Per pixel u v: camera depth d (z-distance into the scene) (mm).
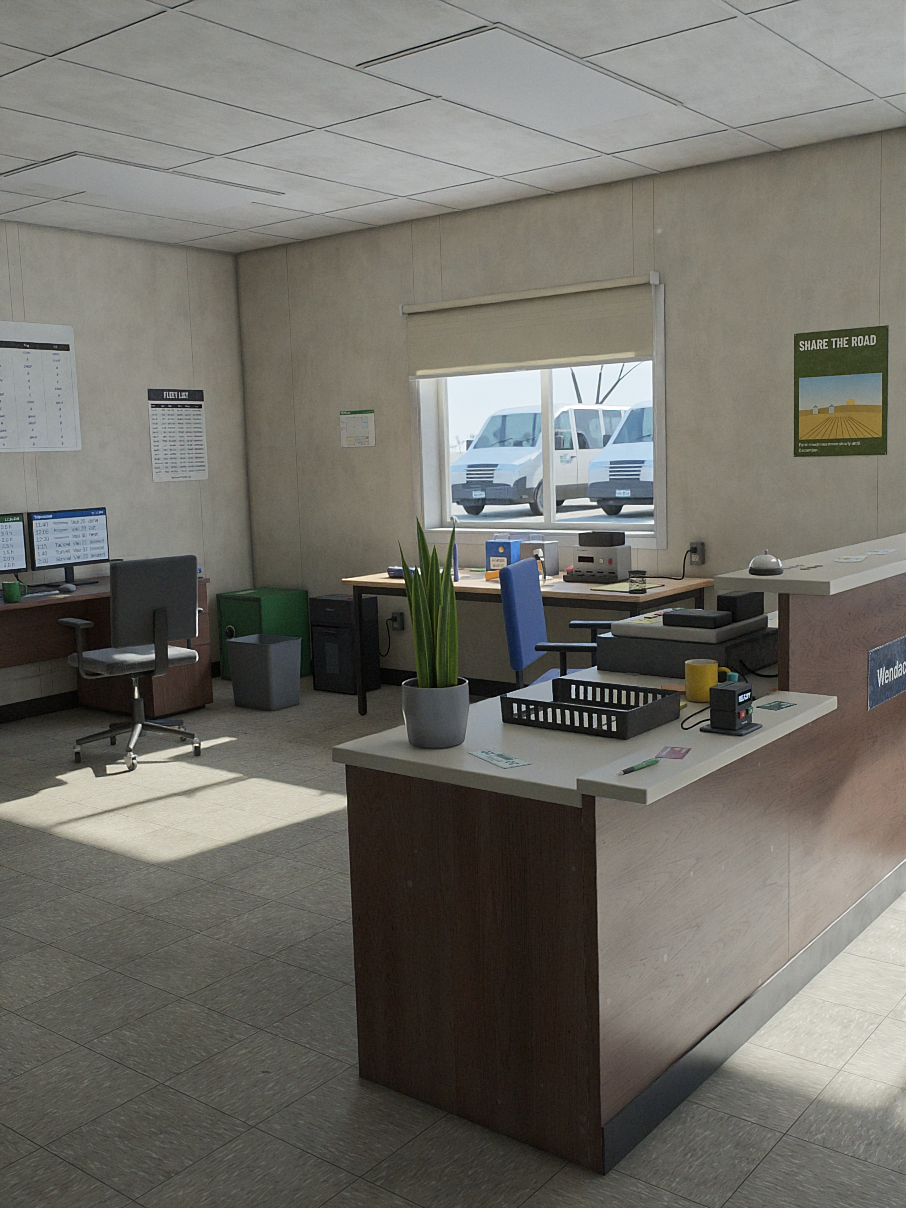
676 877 2488
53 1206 2264
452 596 2612
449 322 6606
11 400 6465
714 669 2940
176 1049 2851
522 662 4504
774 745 2854
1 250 6377
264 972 3261
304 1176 2332
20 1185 2333
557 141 5114
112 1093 2662
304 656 7607
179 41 3742
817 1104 2526
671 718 2754
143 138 4853
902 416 5198
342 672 6990
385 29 3695
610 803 2258
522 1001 2378
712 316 5688
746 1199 2217
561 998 2317
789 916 2982
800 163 5343
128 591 5330
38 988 3208
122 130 4726
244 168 5411
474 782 2388
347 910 3686
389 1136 2459
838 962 3207
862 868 3391
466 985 2465
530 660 4604
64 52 3798
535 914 2332
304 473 7496
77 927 3620
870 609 3334
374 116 4632
